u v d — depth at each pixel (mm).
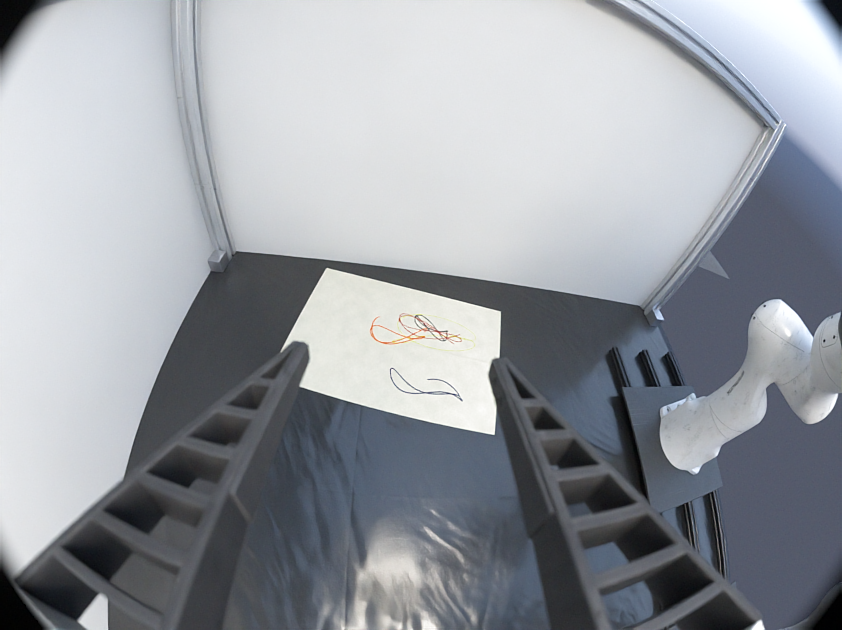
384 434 496
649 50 331
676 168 502
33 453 138
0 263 107
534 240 683
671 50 317
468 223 653
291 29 340
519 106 456
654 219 611
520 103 451
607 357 690
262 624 252
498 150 524
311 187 580
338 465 447
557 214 626
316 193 592
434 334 647
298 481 416
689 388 637
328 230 665
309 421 484
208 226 589
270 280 660
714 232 569
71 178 198
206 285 615
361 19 342
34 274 165
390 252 716
